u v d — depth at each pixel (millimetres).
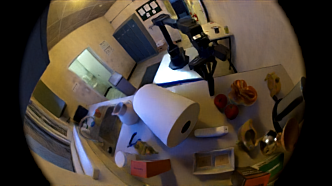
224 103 296
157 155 350
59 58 1025
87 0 690
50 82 822
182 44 2846
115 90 3539
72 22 901
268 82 198
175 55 692
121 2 1852
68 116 1203
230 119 281
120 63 3040
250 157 140
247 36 501
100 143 562
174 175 255
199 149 283
